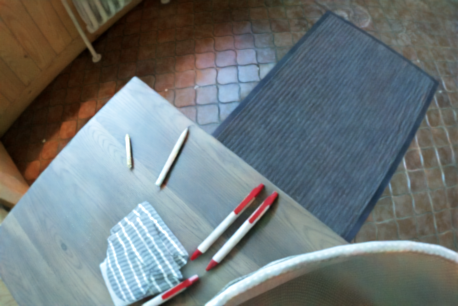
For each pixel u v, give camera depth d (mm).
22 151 1233
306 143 1160
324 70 1273
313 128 1180
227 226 444
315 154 1142
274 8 1429
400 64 1271
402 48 1315
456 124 1160
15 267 438
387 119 1176
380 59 1283
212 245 443
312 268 183
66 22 1231
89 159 503
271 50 1334
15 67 1142
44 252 447
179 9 1462
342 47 1314
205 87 1283
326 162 1129
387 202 1067
